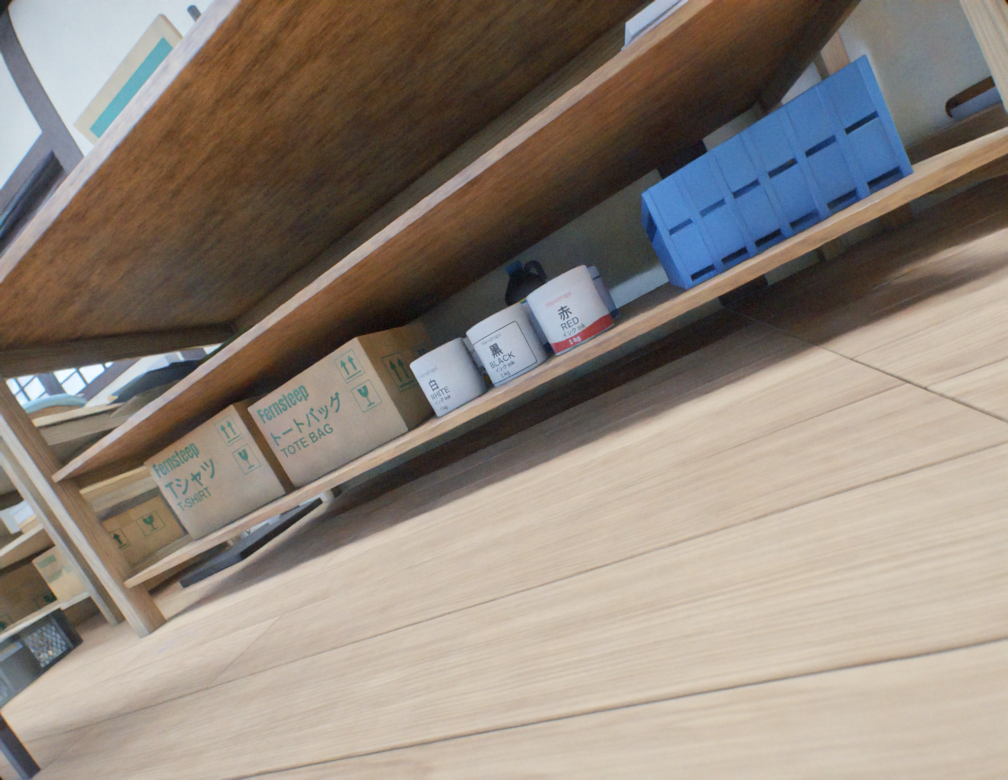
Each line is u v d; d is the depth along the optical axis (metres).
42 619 1.504
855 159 0.593
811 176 0.610
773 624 0.238
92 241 0.897
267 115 0.818
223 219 1.048
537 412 1.236
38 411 1.675
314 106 0.857
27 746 0.730
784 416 0.455
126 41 1.574
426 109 1.051
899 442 0.325
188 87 0.687
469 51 0.937
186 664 0.711
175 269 1.145
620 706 0.240
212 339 1.596
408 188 1.379
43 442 1.076
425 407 1.029
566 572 0.391
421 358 0.833
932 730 0.164
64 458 2.140
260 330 0.789
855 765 0.166
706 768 0.190
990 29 0.451
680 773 0.193
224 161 0.872
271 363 1.038
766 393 0.535
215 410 1.213
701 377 0.739
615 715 0.235
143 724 0.567
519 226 1.029
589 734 0.233
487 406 0.707
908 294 0.603
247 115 0.795
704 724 0.207
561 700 0.263
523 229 1.078
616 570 0.356
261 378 1.134
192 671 0.663
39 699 1.043
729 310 1.184
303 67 0.760
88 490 1.700
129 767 0.473
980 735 0.155
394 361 0.998
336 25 0.717
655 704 0.229
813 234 0.533
